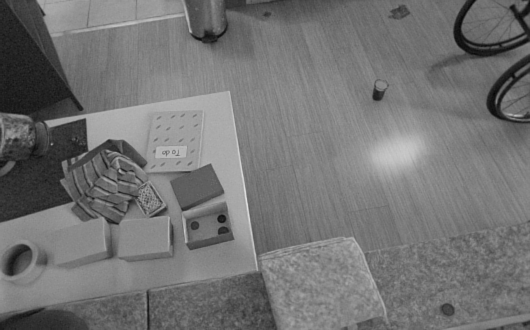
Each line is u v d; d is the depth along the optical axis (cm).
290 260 76.5
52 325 67.7
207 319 74.4
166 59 224.7
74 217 94.0
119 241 84.3
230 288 77.2
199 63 221.3
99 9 253.2
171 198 95.1
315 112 198.1
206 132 104.8
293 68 214.9
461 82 202.9
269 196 175.1
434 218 164.9
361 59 215.5
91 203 93.9
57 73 183.1
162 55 226.6
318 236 164.0
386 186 174.1
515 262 76.4
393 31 225.8
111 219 92.6
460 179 173.7
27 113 191.4
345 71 211.5
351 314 70.6
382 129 190.3
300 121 195.7
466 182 172.7
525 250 77.5
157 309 75.9
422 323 71.7
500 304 72.5
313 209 170.5
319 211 169.8
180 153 100.5
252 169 182.9
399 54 215.9
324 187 175.7
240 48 225.6
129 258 84.1
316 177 178.6
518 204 165.8
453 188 171.6
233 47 226.4
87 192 94.9
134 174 96.0
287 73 213.2
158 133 104.3
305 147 187.5
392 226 164.2
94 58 229.0
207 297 76.5
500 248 78.0
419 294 74.4
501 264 76.3
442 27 225.4
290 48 223.2
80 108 206.4
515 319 128.7
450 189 171.4
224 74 215.6
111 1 256.9
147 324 74.9
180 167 98.3
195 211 88.8
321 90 205.5
